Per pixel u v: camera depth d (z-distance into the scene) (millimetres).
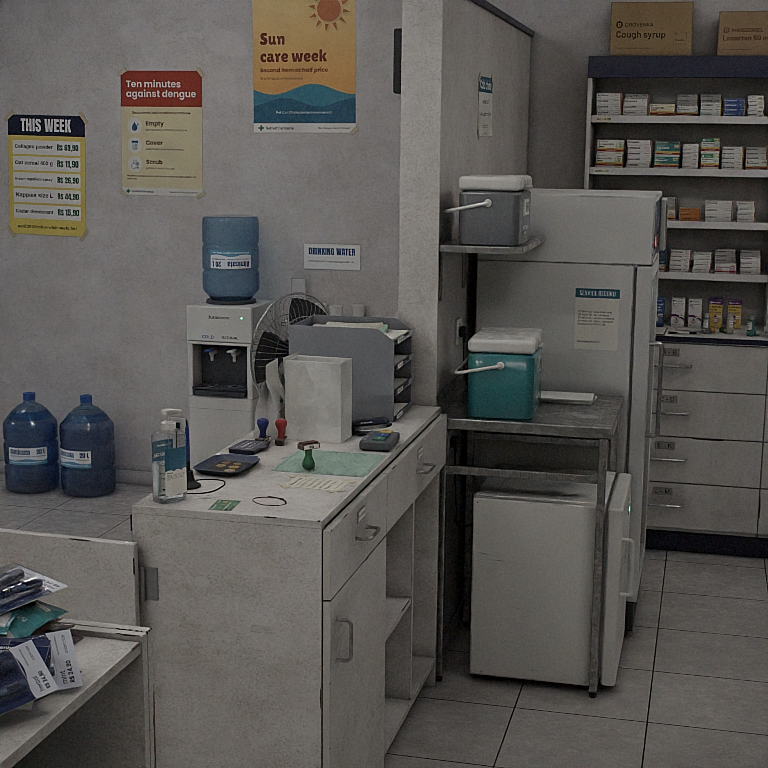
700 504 5546
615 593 4101
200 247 6371
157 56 6257
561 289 4488
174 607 2957
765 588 5193
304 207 6210
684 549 5651
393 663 3873
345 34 6018
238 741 2977
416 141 3960
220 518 2891
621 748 3802
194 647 2962
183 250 6395
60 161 6467
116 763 1975
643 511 5105
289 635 2900
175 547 2930
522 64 5603
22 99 6463
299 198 6208
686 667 4398
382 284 6183
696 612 4919
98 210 6467
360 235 6168
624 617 4538
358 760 3193
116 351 6575
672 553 5629
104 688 1957
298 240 6245
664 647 4573
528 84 5814
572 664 4175
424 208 3989
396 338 3864
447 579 4515
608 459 4550
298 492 3063
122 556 2927
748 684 4263
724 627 4768
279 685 2927
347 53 6031
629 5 5473
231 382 6164
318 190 6179
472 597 4218
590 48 5769
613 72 5521
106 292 6532
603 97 5581
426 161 3963
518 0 5808
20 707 1650
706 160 5534
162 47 6243
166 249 6416
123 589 2941
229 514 2884
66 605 2990
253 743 2968
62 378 6674
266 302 6170
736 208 5727
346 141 6106
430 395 4086
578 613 4141
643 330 4445
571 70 5805
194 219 6354
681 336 5440
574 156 5867
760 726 3953
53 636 1796
